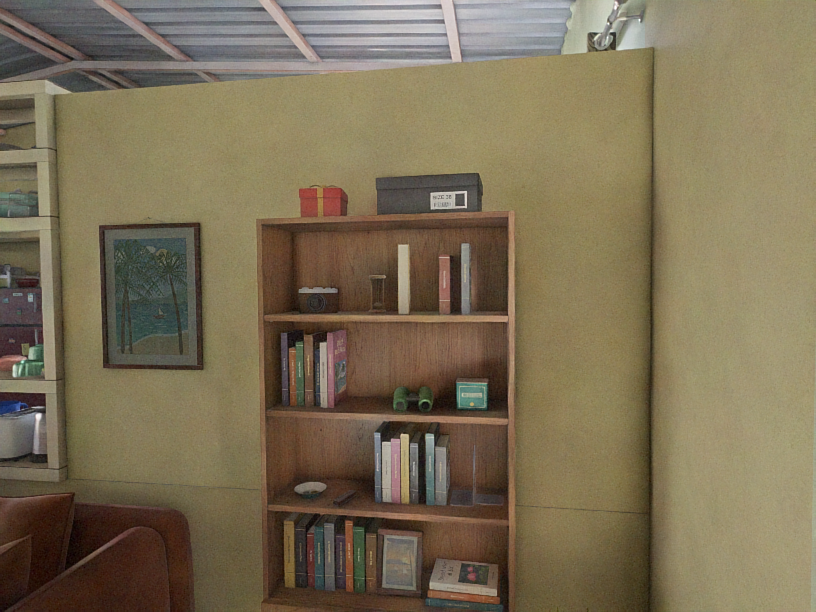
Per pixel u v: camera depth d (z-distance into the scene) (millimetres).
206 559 2012
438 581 1644
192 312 1973
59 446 2063
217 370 1973
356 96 1843
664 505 1580
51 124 2030
